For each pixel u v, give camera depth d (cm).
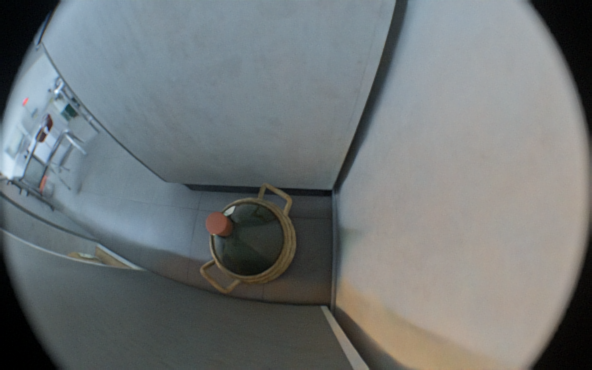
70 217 63.0
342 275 46.6
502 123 5.0
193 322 20.8
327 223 64.5
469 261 7.8
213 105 27.3
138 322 12.7
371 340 19.9
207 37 15.4
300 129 33.2
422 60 12.5
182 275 55.5
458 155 10.2
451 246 10.4
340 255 52.1
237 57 19.0
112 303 12.9
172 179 58.8
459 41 6.3
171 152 41.3
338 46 17.1
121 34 9.4
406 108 18.2
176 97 24.4
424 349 8.5
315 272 56.9
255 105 27.8
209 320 23.8
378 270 24.6
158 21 10.7
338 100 25.8
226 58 19.0
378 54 17.1
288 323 28.8
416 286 14.0
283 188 63.3
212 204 68.7
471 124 8.2
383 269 22.9
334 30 15.1
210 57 18.4
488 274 5.5
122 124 28.1
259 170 49.6
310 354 16.3
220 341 17.0
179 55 17.0
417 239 15.9
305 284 55.1
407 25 12.5
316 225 64.3
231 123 31.9
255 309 36.5
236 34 15.7
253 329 23.9
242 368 11.5
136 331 10.4
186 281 54.5
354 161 43.3
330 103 26.6
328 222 64.6
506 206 5.1
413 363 8.7
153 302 22.2
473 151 8.4
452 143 10.9
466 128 8.8
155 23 10.8
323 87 23.8
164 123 30.4
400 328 14.1
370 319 22.9
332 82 22.7
